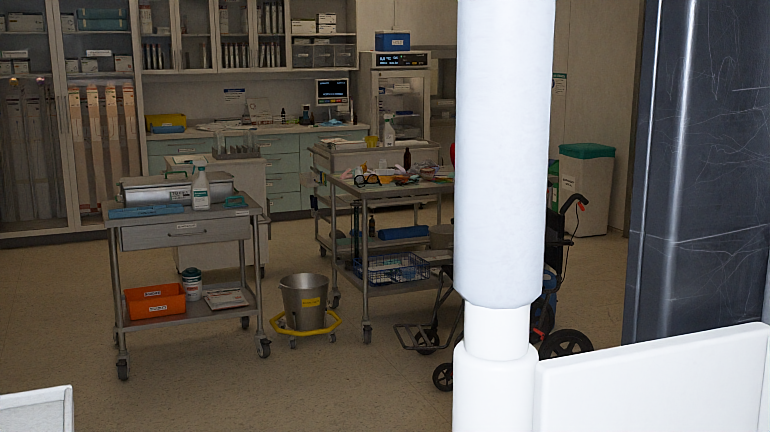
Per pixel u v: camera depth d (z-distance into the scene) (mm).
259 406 3718
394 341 4501
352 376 4041
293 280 4605
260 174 5441
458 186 355
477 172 342
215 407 3710
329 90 7564
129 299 4257
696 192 413
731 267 435
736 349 405
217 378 4025
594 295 5279
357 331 4657
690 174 409
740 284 440
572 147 6686
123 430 3498
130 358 4282
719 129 410
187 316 4132
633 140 6558
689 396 400
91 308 5075
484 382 363
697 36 391
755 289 446
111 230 3848
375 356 4292
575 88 7266
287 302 4420
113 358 4283
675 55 399
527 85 329
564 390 368
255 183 5441
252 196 5454
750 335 407
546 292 3828
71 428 555
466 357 369
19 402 608
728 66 402
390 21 7994
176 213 3958
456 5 8226
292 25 7320
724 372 405
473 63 333
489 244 346
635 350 385
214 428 3511
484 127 336
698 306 432
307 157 7355
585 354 380
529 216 344
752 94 413
